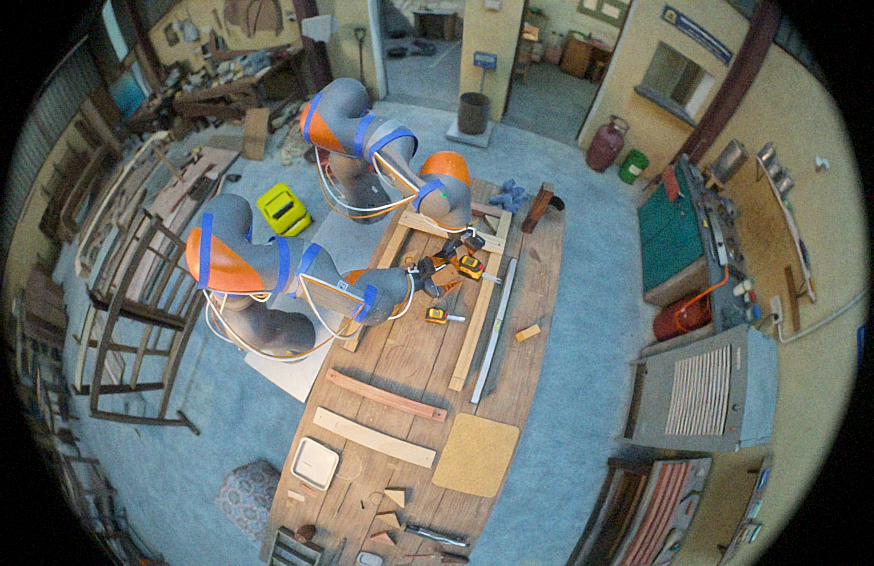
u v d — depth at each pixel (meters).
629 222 2.170
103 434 0.939
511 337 0.996
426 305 1.051
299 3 1.599
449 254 0.773
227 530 0.949
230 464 1.251
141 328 1.634
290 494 0.696
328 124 0.595
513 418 0.863
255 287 0.477
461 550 0.622
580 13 2.787
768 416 0.409
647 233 1.960
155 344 1.309
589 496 1.204
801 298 0.441
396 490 0.726
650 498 0.745
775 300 0.670
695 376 0.913
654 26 1.033
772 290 0.730
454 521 0.687
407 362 0.956
